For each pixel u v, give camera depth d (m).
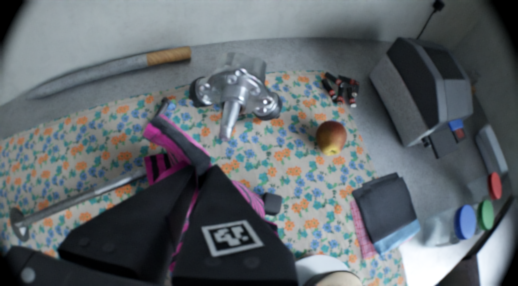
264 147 0.465
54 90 0.411
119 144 0.416
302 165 0.464
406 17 0.595
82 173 0.379
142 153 0.419
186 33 0.496
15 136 0.364
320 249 0.407
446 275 1.001
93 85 0.453
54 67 0.404
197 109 0.472
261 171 0.446
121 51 0.468
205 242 0.075
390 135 0.536
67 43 0.371
